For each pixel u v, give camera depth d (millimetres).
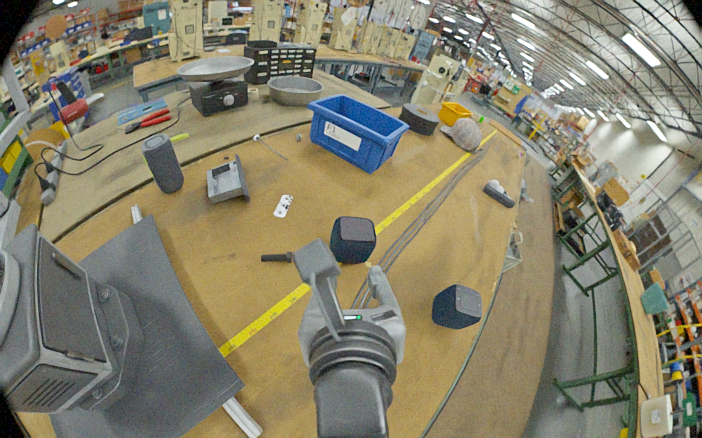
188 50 1412
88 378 99
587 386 1201
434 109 1447
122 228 341
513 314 1559
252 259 416
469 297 396
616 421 892
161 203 417
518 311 1593
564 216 2956
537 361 1312
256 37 1879
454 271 542
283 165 612
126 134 514
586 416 981
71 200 300
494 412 1010
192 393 216
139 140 510
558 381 1169
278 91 815
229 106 723
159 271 305
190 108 701
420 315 442
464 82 4926
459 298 389
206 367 249
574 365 1345
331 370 117
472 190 832
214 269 377
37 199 227
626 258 1284
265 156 617
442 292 433
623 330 1909
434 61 3263
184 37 1271
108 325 183
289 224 494
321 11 2125
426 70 2932
